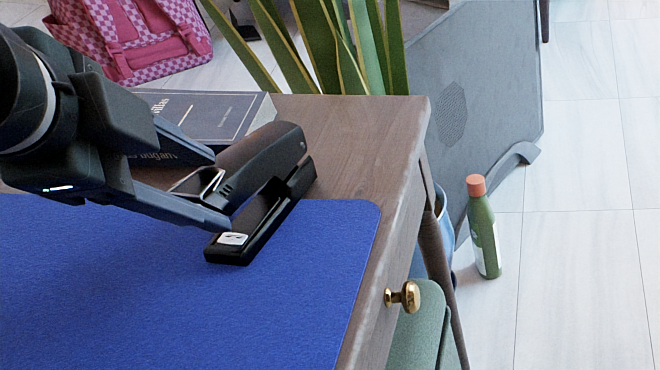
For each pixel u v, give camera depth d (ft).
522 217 5.072
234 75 6.805
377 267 1.704
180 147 1.517
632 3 7.924
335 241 1.771
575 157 5.660
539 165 5.590
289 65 2.920
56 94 1.108
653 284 4.469
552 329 4.193
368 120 2.245
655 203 5.140
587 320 4.241
